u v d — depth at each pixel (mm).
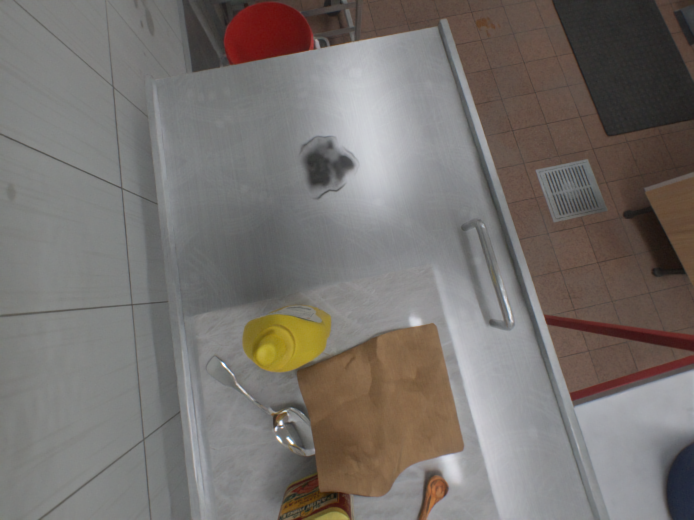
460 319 410
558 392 384
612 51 1496
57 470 271
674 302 1287
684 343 510
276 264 424
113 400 347
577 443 371
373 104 469
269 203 441
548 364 392
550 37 1524
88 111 405
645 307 1284
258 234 432
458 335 406
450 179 446
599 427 401
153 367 426
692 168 1396
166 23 732
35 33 347
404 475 376
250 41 899
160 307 471
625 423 402
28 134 312
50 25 372
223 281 420
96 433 317
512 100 1461
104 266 376
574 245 1332
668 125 1435
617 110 1438
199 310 413
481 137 444
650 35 1512
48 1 377
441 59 483
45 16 367
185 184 446
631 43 1504
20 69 319
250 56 935
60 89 366
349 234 432
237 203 441
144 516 356
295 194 443
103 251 380
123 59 515
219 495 372
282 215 437
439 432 376
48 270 302
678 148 1414
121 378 365
